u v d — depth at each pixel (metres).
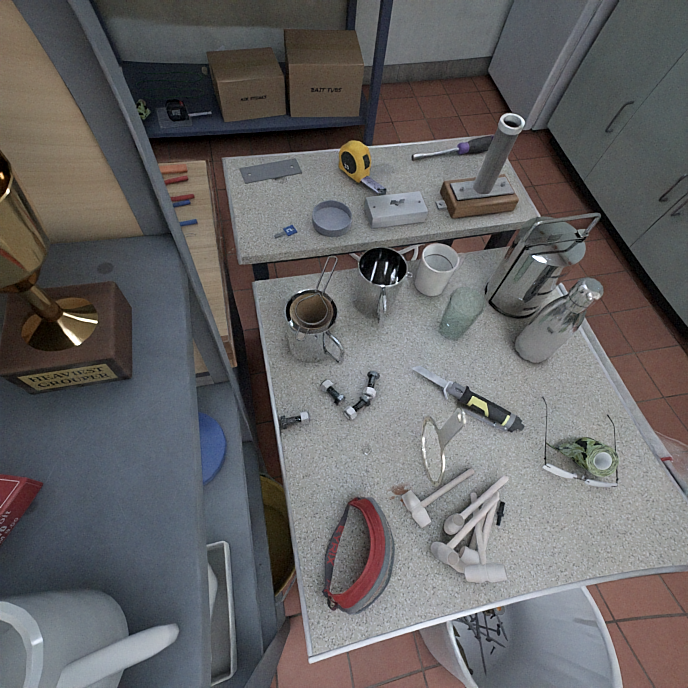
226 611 0.573
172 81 2.201
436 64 2.607
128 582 0.284
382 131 2.419
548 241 0.837
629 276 2.050
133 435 0.328
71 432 0.325
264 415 1.584
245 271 1.889
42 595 0.225
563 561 0.742
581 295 0.739
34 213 0.242
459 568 0.702
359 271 0.846
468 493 0.781
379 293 0.854
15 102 0.316
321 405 0.837
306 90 2.057
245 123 2.107
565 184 2.325
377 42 1.887
